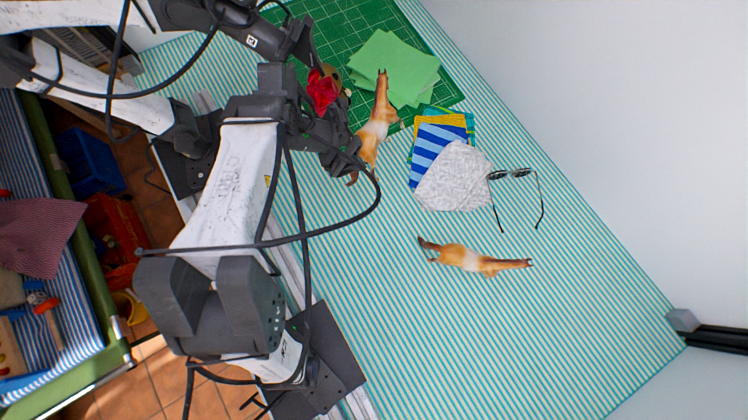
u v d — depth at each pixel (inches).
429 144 28.72
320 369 23.01
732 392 20.58
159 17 15.53
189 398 11.27
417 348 25.72
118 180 62.21
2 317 37.65
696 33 17.07
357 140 18.05
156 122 21.84
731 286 22.24
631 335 26.64
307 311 10.49
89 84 17.67
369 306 26.60
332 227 10.64
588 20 21.65
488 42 30.95
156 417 51.60
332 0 36.99
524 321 26.68
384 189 29.94
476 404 24.62
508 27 27.91
